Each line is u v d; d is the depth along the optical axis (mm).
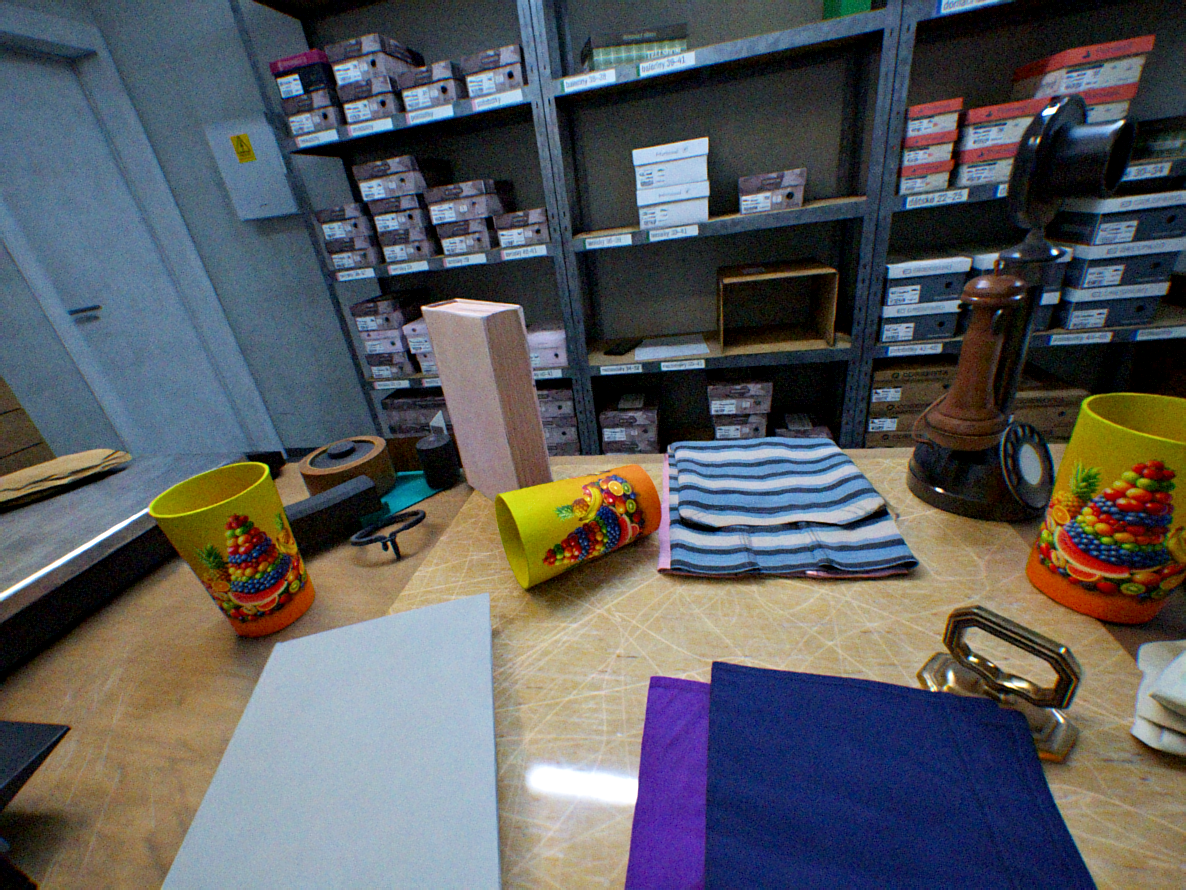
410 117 1682
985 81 1642
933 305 1635
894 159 1468
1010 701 267
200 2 2006
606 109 1892
